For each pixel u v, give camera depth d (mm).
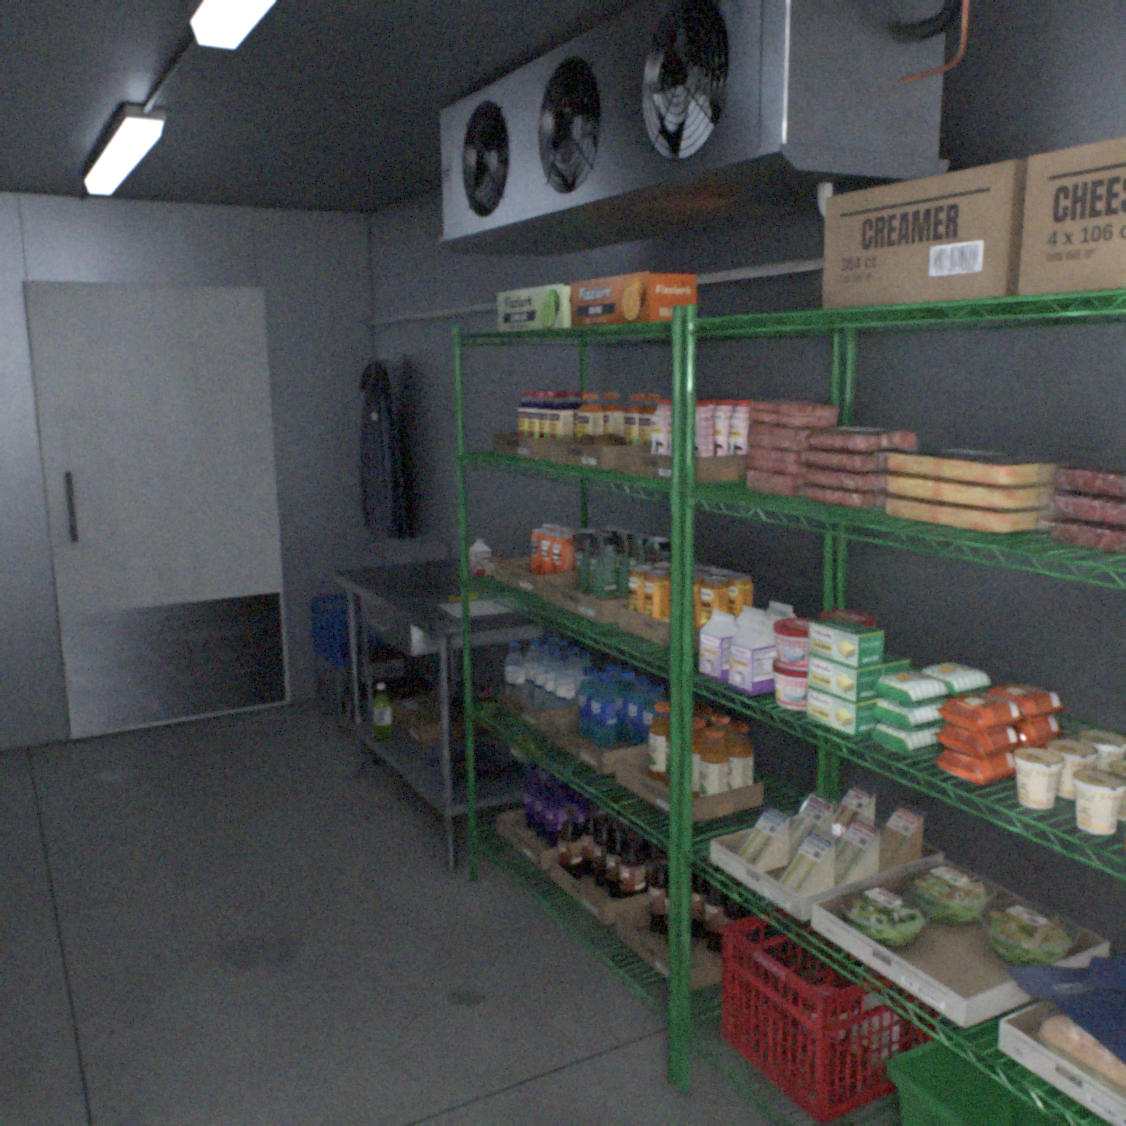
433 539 4662
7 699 4870
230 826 4052
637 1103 2519
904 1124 1993
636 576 2674
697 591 2585
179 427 4998
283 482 5316
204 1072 2653
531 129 2632
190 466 5049
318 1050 2729
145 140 3195
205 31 2178
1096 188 1475
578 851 3172
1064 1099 2066
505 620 3568
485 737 4273
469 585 3415
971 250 1663
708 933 2803
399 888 3555
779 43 1839
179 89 2908
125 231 4801
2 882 3647
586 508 3577
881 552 2504
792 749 2860
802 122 1864
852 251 1881
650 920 2910
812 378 2648
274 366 5206
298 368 5263
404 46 2533
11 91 2922
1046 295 1511
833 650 1954
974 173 1645
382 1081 2608
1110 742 1688
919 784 2474
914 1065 2022
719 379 2974
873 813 2445
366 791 4362
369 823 4059
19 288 4638
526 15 2318
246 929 3314
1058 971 1856
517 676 3402
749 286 2823
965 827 2368
